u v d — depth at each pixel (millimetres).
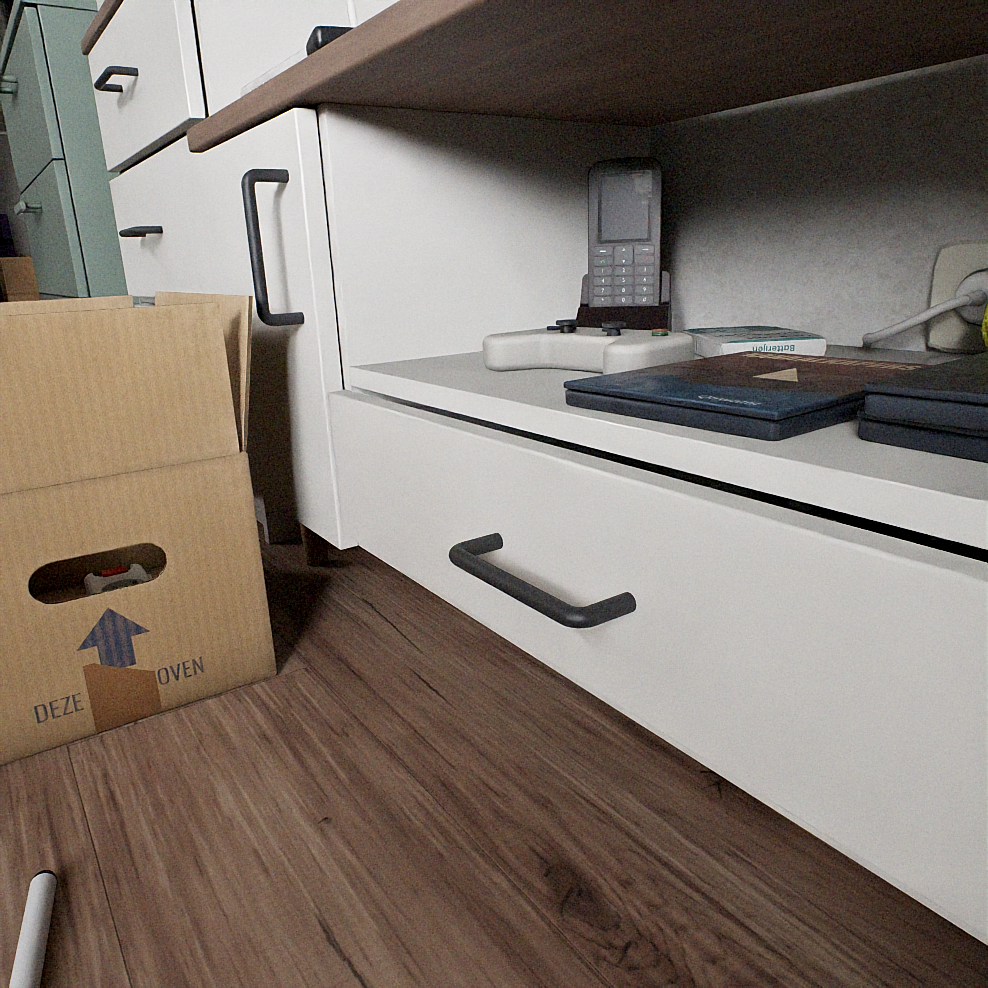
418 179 639
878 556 262
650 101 633
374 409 567
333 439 644
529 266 718
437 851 471
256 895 443
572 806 504
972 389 288
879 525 400
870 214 638
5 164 3525
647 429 370
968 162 571
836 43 474
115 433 565
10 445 530
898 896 425
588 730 584
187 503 605
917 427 343
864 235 645
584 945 403
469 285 687
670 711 363
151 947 412
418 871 456
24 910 440
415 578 612
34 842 492
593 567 390
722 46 470
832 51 493
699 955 394
